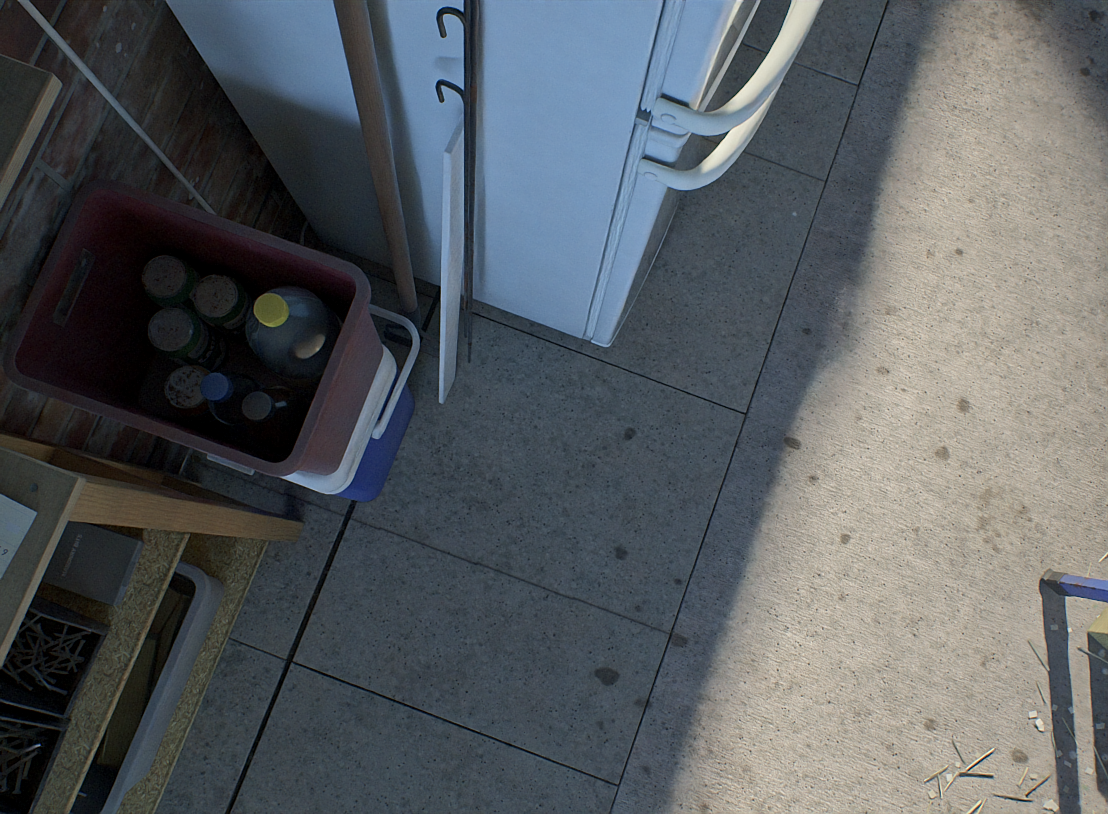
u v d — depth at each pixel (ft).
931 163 6.142
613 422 5.804
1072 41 6.315
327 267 3.548
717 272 5.976
